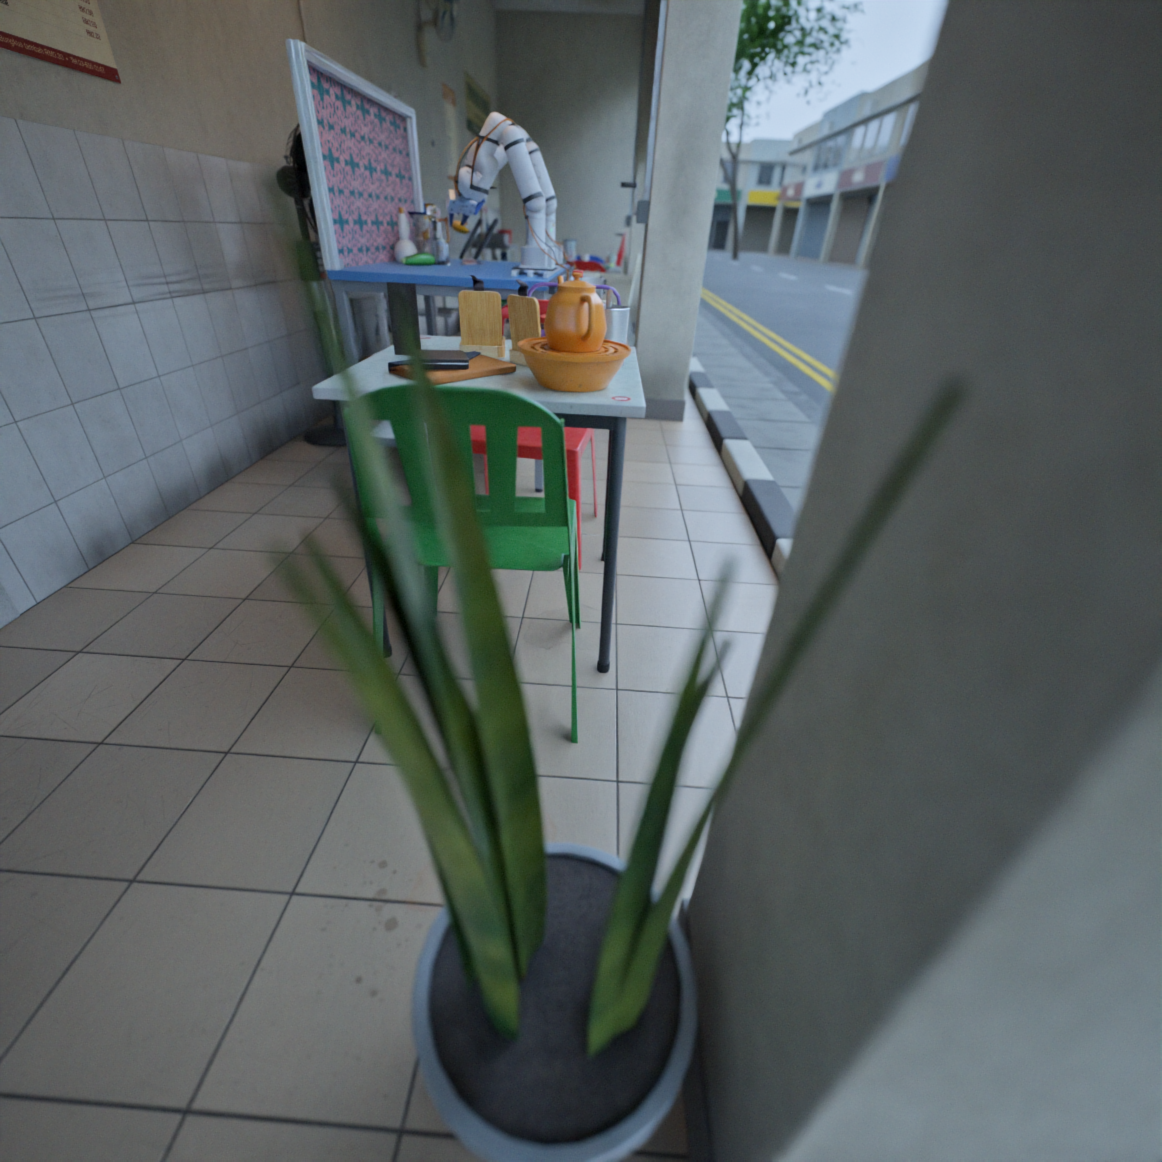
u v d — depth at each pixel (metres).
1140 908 0.246
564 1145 0.557
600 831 1.154
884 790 0.344
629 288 4.659
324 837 1.118
